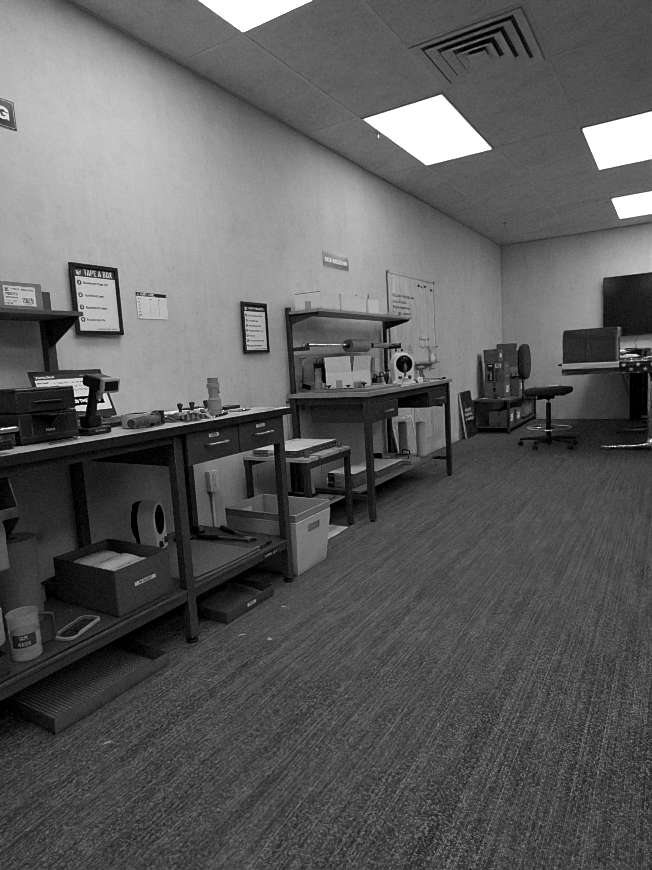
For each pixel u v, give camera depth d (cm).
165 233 295.7
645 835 122.0
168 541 268.4
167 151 296.1
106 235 265.0
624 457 534.7
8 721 176.7
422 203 596.9
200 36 278.6
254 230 358.4
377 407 373.7
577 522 343.9
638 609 226.3
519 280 861.7
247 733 164.0
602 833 123.2
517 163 494.5
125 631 192.9
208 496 326.0
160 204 292.6
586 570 269.1
